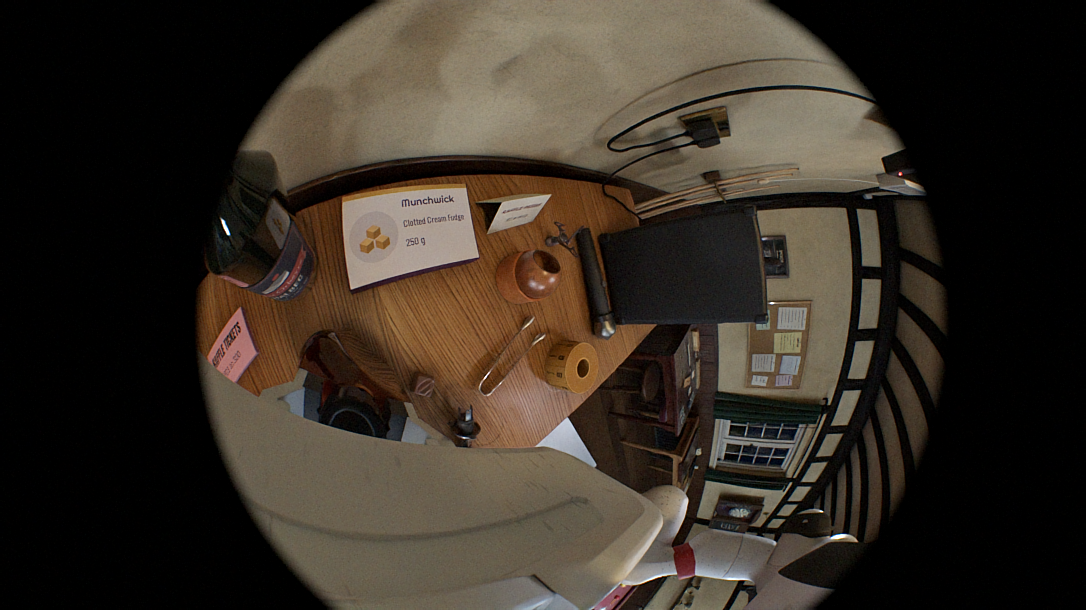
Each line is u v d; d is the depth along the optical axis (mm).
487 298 334
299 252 90
